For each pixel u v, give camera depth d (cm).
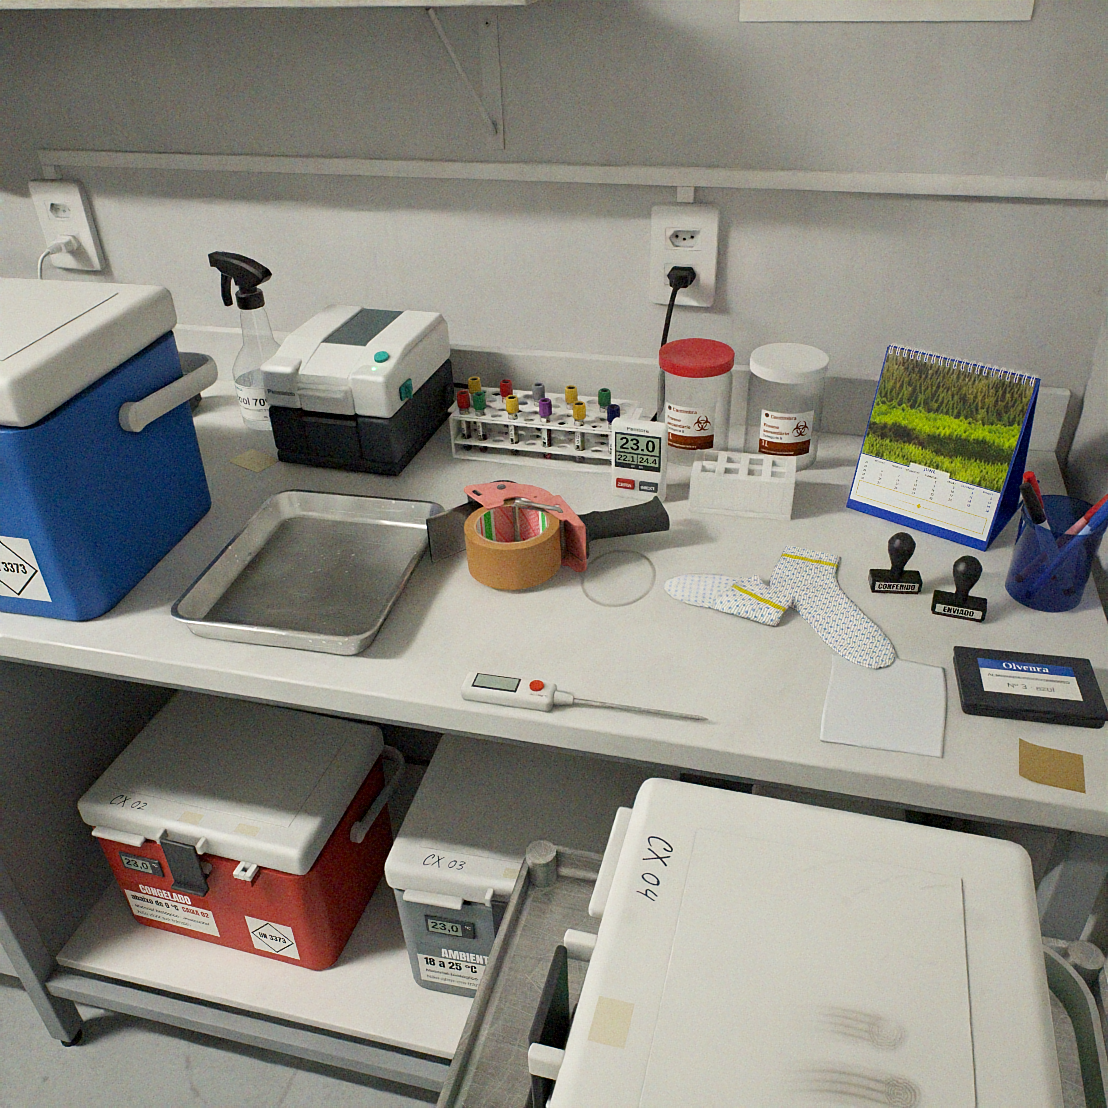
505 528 110.5
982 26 106.2
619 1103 44.1
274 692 96.0
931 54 108.7
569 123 122.1
